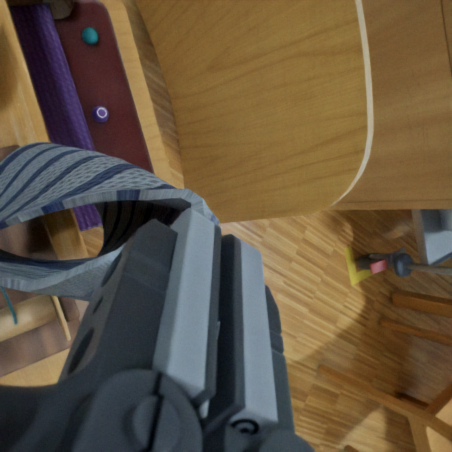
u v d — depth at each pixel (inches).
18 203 6.96
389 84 30.11
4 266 6.00
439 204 29.67
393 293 69.10
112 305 2.02
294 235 58.89
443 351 78.19
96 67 25.93
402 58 28.61
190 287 2.24
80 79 25.49
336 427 64.79
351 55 16.23
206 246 2.62
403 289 71.37
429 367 76.21
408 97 29.15
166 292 2.33
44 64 23.23
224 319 2.40
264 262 56.47
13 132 15.10
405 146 30.59
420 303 64.76
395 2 27.72
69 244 16.26
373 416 69.04
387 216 68.49
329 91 17.35
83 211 24.92
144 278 2.31
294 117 19.05
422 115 28.68
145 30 46.75
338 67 16.79
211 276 2.43
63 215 16.10
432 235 58.27
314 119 18.18
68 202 4.77
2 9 14.72
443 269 54.16
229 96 22.22
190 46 23.36
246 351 2.17
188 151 26.27
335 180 17.58
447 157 28.10
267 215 20.91
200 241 2.62
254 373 2.09
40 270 5.22
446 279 77.54
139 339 1.98
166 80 26.20
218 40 21.59
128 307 2.07
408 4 27.01
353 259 64.96
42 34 23.08
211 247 2.65
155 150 29.24
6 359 14.61
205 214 3.29
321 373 61.44
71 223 16.26
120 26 27.63
